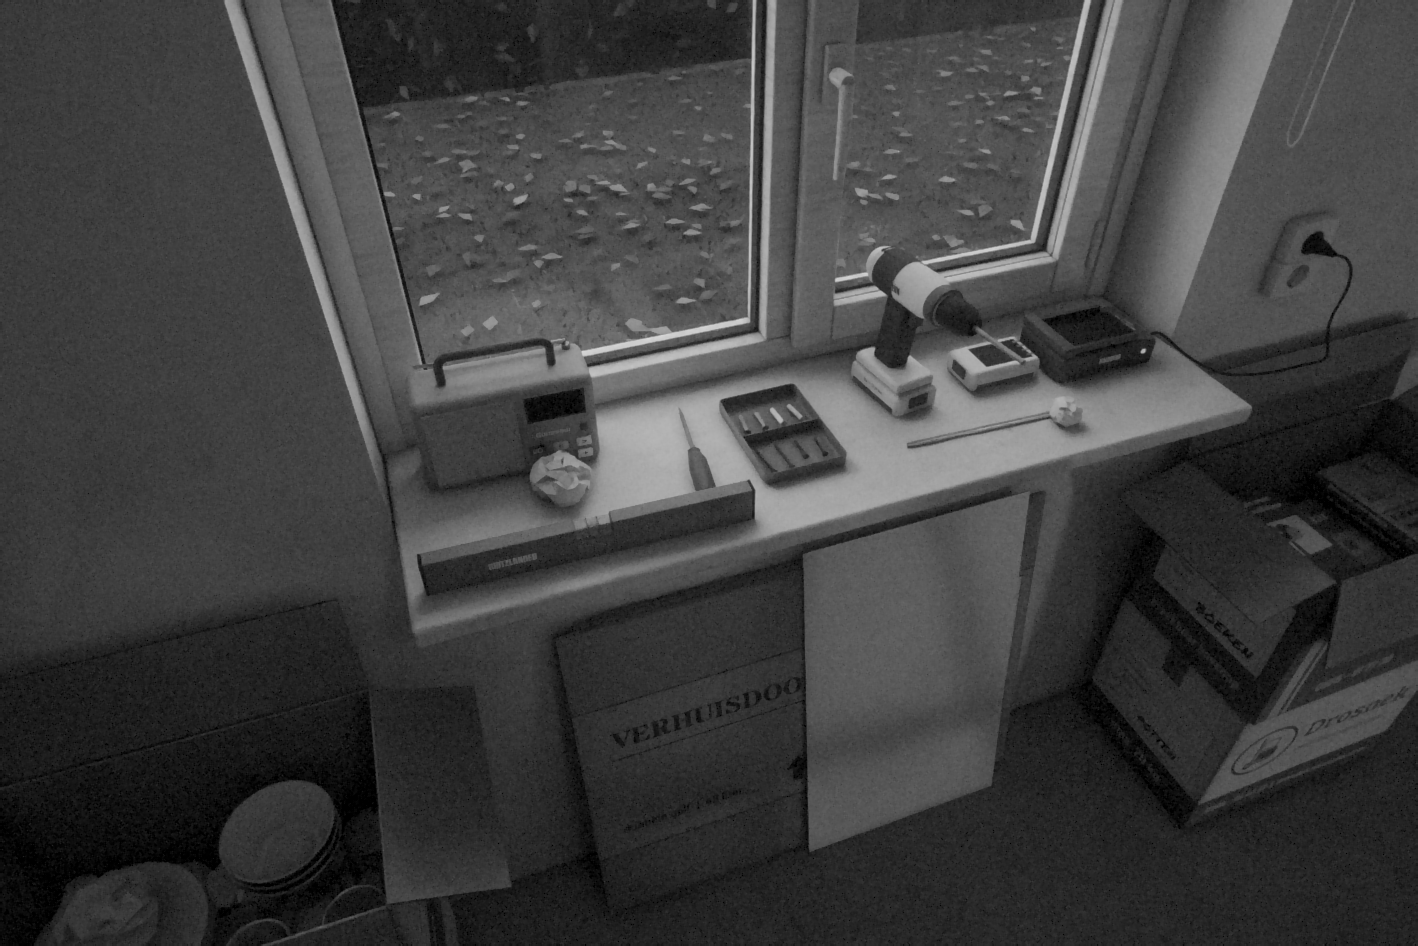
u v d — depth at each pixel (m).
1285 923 1.712
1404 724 2.029
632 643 1.424
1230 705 1.648
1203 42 1.301
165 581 1.114
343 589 1.214
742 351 1.413
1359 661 1.608
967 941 1.694
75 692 1.122
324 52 0.981
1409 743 1.993
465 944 1.701
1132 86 1.337
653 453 1.294
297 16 0.953
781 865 1.807
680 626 1.441
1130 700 1.907
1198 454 1.711
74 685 1.116
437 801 1.162
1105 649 1.947
